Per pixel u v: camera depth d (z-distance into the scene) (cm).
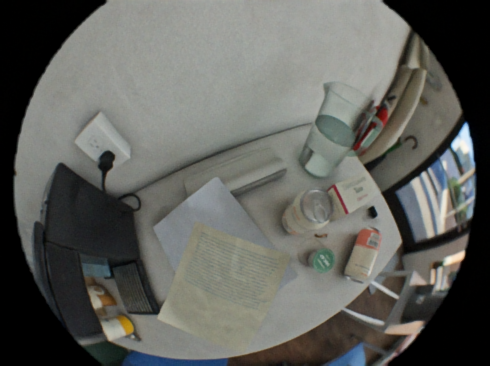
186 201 27.1
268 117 34.2
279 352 58.7
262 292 23.0
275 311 20.8
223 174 31.1
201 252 27.2
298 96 30.7
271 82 24.8
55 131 7.0
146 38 8.4
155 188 34.7
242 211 29.5
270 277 24.3
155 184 35.2
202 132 30.0
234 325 19.5
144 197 33.6
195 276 24.8
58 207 7.5
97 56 5.3
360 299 72.8
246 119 32.1
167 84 17.2
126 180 29.6
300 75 24.8
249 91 25.3
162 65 13.8
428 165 45.5
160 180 35.7
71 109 7.9
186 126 26.7
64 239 7.0
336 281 22.2
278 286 23.3
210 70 18.4
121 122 17.7
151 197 33.5
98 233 15.6
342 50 18.3
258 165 31.3
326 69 24.0
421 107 31.7
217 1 6.9
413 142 54.9
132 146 23.3
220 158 37.5
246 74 21.5
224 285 24.0
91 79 7.6
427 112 27.4
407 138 56.7
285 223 25.4
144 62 11.7
